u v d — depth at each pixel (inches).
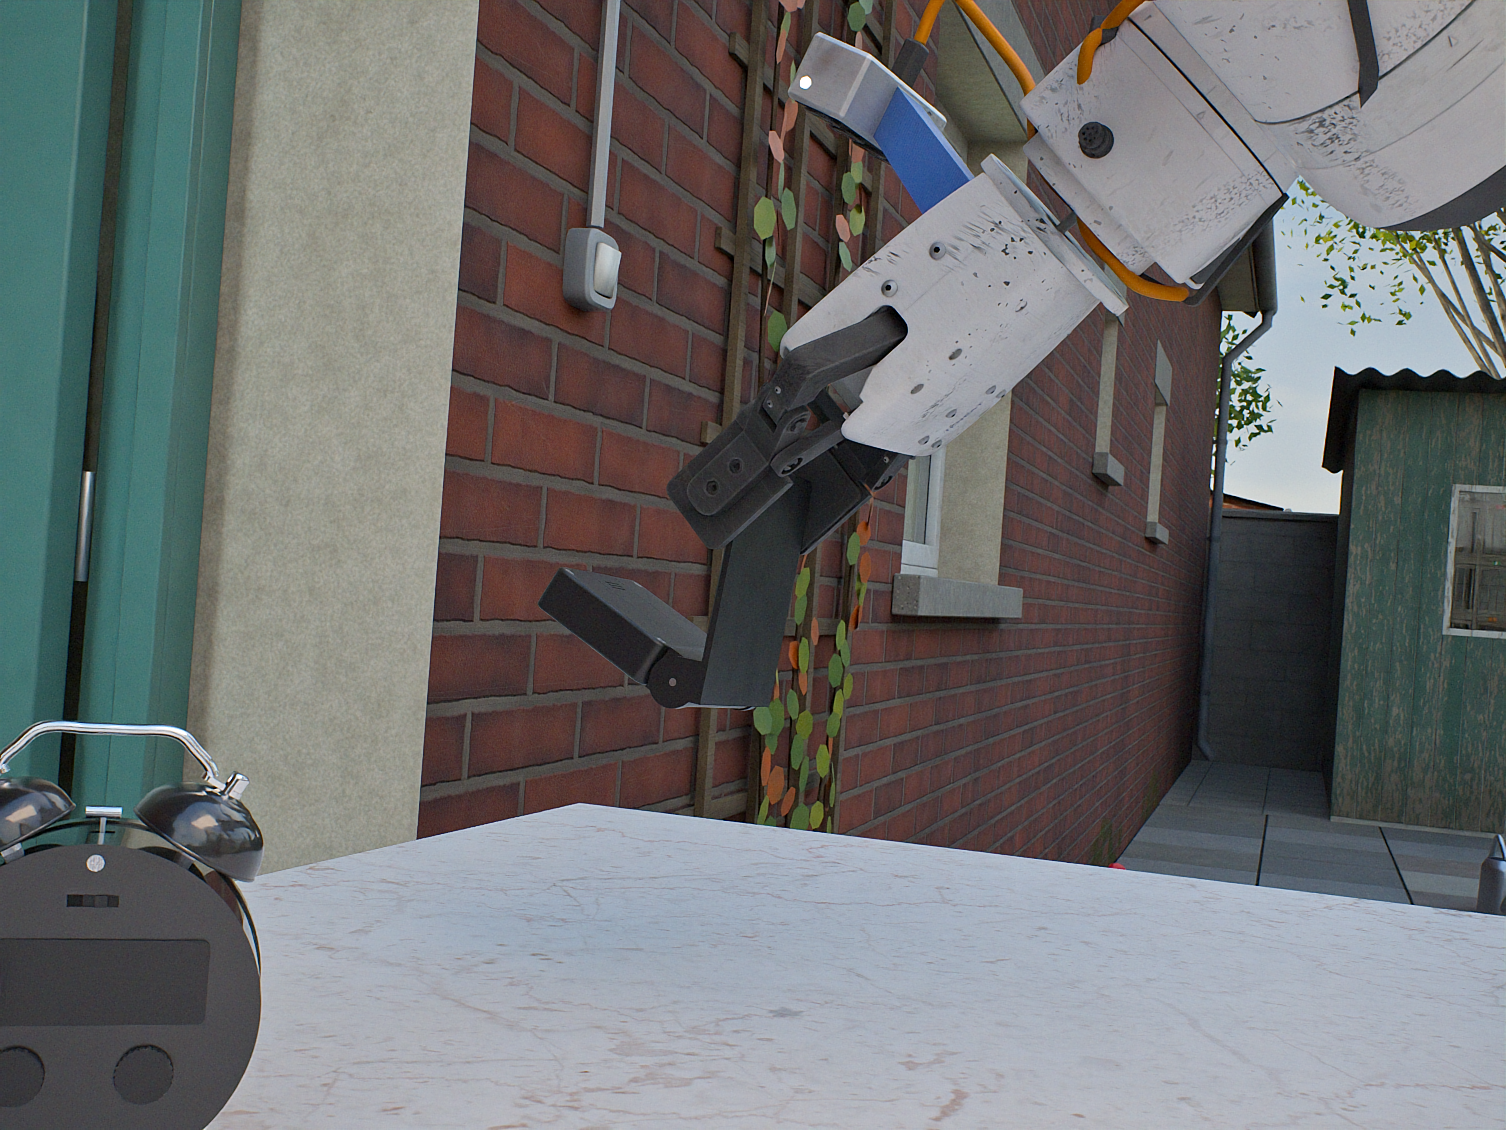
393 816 53.05
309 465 54.39
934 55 114.18
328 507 54.13
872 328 23.21
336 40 54.62
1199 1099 23.26
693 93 71.48
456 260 53.03
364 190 54.12
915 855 43.42
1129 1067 24.64
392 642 53.27
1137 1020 27.53
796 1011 26.50
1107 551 237.48
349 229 54.24
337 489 54.05
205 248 54.63
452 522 53.68
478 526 55.39
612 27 61.34
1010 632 160.84
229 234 55.60
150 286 53.89
